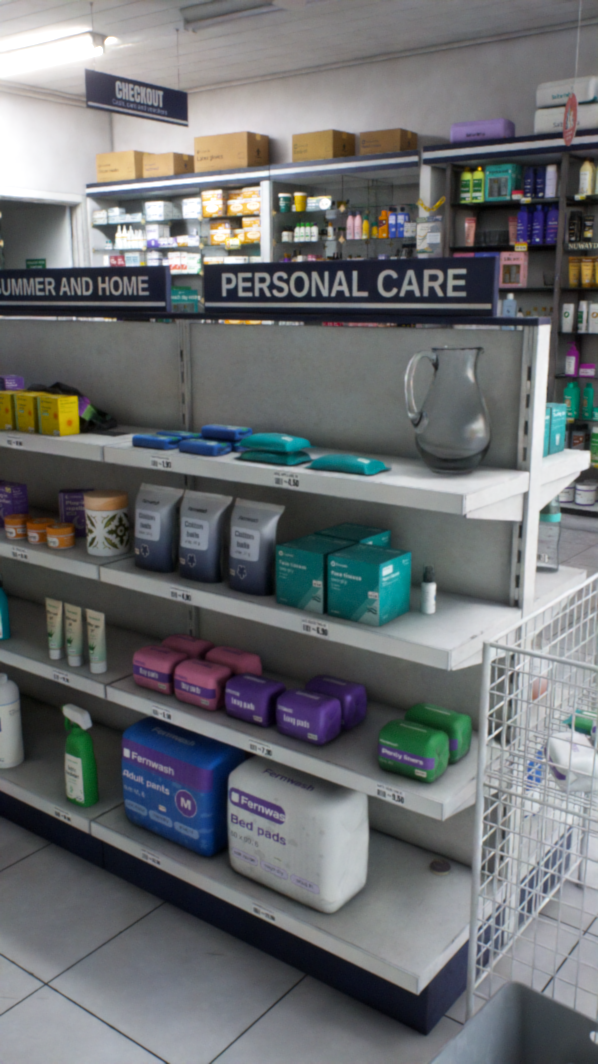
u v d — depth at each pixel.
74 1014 1.854
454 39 5.947
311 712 1.913
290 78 6.810
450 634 1.723
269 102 6.957
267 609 1.875
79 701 2.811
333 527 2.009
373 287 1.942
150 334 2.343
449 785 1.776
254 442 1.902
